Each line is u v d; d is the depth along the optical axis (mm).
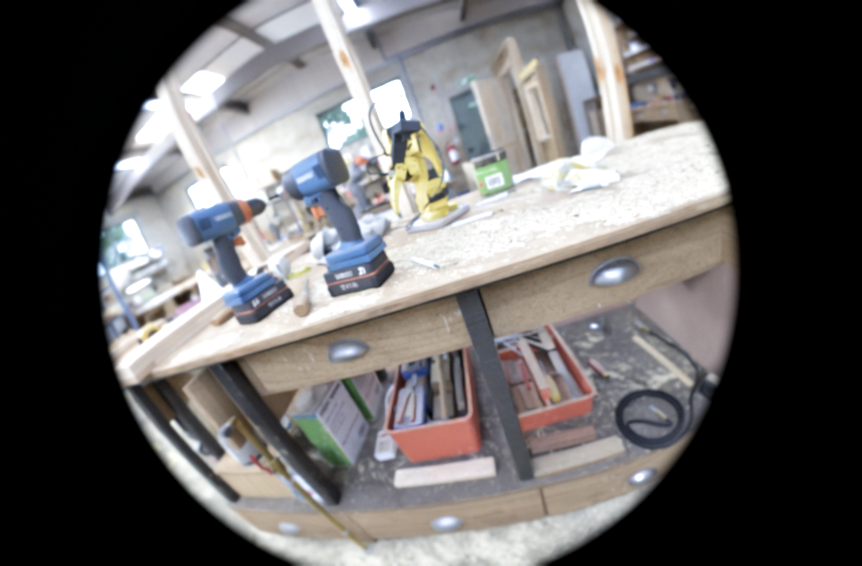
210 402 564
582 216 431
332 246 849
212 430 1319
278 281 616
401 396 897
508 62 3739
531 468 642
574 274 495
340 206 463
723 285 566
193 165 1083
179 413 811
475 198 958
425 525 748
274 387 649
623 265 465
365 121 1009
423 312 544
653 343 881
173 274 5789
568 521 693
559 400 779
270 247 3336
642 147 752
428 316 546
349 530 800
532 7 4158
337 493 786
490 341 509
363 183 5361
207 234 497
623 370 842
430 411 919
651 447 588
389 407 863
